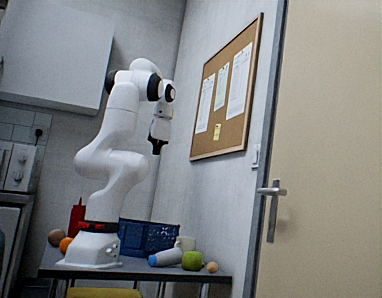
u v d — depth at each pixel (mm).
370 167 961
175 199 2514
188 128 2554
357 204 978
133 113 1565
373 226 915
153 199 3099
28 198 2220
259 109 1612
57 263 1344
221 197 1807
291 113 1366
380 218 900
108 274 1350
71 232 1705
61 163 2864
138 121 3123
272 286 1264
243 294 1404
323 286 1036
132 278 1380
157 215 2875
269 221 1353
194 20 2986
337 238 1022
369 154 973
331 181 1090
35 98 2605
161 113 2110
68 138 2903
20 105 2801
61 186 2847
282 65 1499
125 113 1540
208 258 1810
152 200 3096
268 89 1539
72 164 2893
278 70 1519
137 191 3057
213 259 1753
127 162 1501
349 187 1017
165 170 2916
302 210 1192
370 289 887
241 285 1461
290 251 1209
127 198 3021
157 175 3132
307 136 1245
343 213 1019
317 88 1245
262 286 1321
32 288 2427
